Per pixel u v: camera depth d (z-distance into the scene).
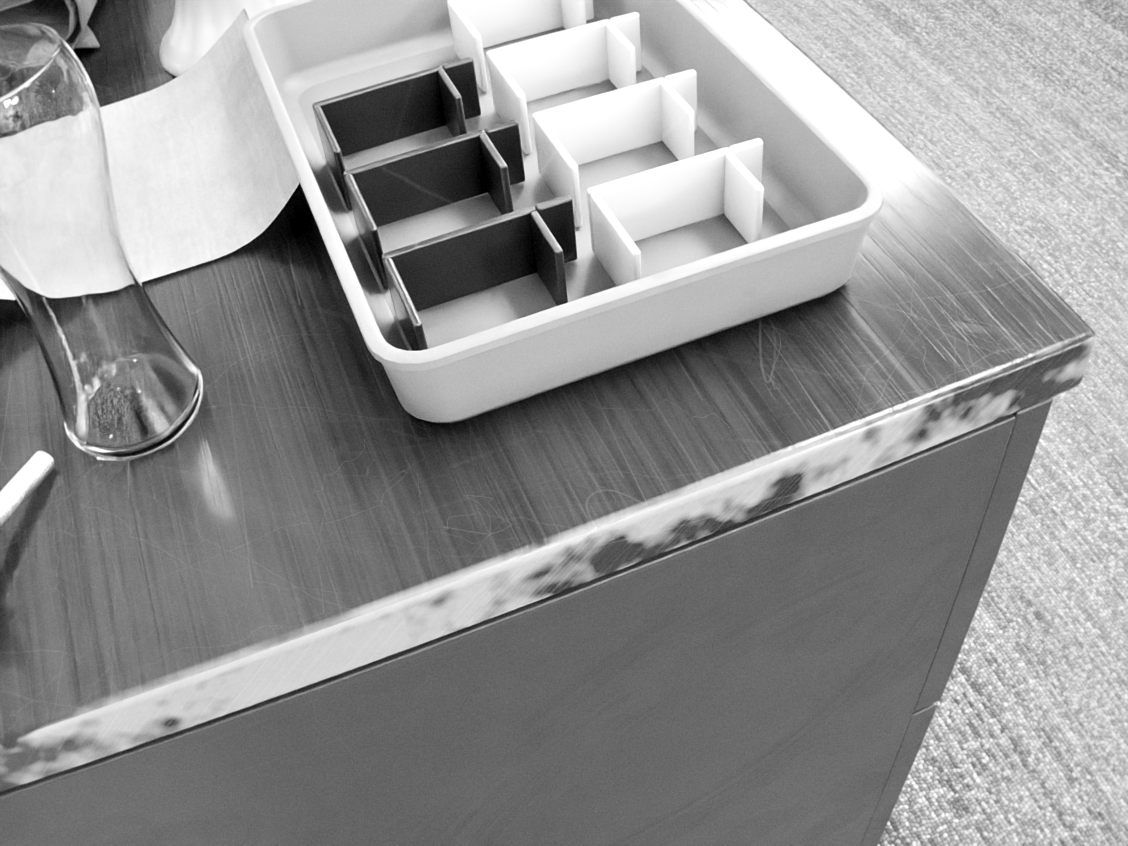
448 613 0.339
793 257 0.363
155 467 0.367
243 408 0.381
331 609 0.327
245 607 0.329
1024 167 1.706
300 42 0.496
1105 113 1.791
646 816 0.516
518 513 0.344
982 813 1.066
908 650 0.495
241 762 0.356
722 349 0.380
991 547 0.459
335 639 0.327
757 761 0.519
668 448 0.355
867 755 0.576
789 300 0.381
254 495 0.356
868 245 0.408
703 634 0.409
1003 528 0.451
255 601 0.330
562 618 0.365
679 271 0.347
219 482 0.361
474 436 0.365
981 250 0.402
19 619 0.332
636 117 0.438
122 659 0.320
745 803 0.555
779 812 0.586
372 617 0.327
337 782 0.388
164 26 0.567
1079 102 1.815
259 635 0.323
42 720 0.309
